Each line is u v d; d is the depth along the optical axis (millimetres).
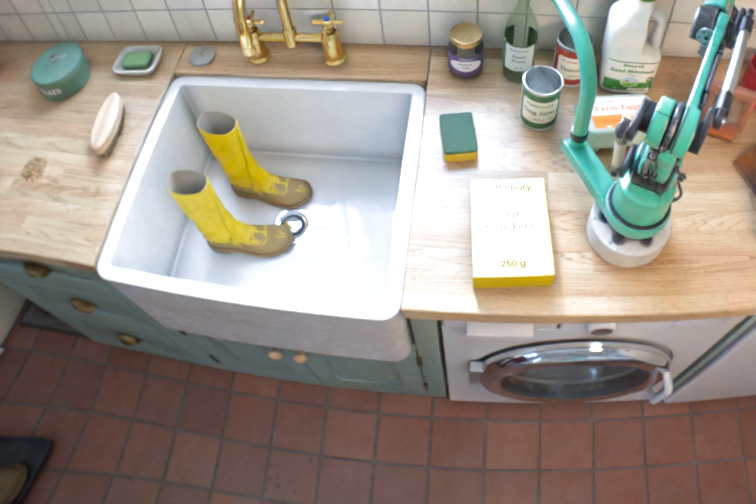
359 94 1251
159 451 1436
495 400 1571
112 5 1248
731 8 851
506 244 946
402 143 1369
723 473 1416
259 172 1280
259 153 1423
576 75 1212
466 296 930
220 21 1283
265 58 1284
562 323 931
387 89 1246
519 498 1402
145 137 1147
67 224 983
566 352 1091
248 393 1591
